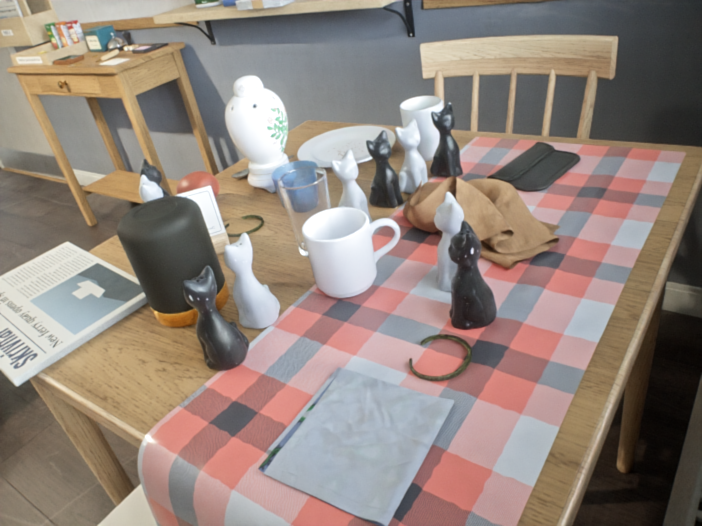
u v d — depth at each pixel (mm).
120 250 900
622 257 655
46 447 1598
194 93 2341
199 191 790
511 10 1439
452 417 501
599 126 1467
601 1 1312
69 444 1593
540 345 560
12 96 3291
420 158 854
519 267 674
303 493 461
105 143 2829
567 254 677
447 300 643
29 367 661
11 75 3159
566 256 674
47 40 2596
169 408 578
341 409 528
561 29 1394
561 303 606
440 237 761
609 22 1325
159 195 839
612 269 640
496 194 737
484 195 725
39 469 1533
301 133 1218
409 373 558
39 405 1757
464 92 1636
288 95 2042
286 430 521
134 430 562
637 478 1211
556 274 648
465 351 570
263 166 962
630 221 714
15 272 876
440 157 896
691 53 1264
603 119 1452
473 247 544
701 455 568
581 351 543
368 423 509
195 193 790
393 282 692
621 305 589
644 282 613
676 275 1562
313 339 627
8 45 2680
